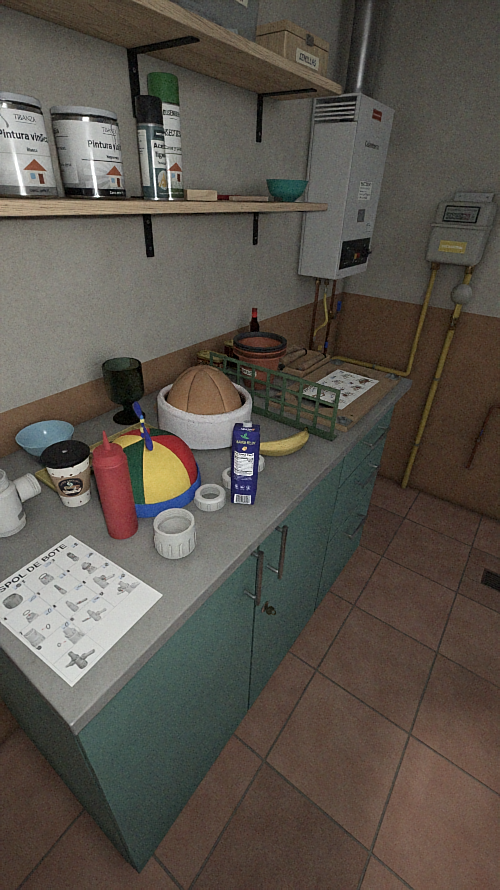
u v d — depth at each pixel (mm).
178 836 1034
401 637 1524
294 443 928
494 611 1638
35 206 591
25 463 875
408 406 2125
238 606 850
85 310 938
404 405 2136
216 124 1062
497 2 1349
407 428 2181
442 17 1441
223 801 1097
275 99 1208
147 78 799
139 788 754
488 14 1372
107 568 642
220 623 802
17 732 1217
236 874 980
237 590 816
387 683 1378
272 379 1243
